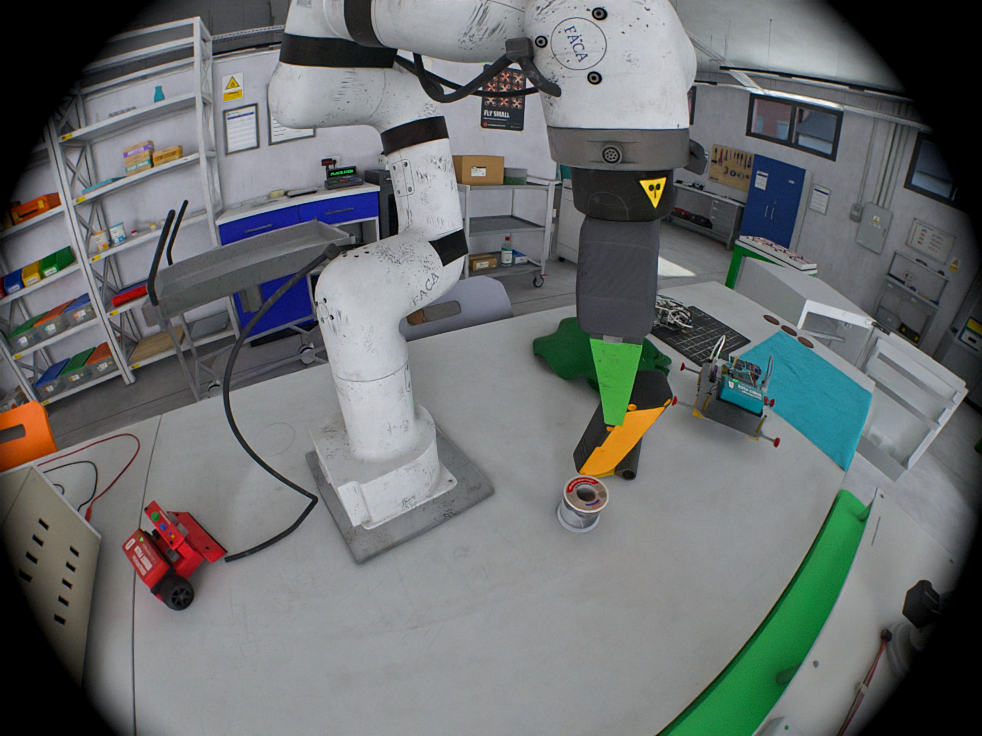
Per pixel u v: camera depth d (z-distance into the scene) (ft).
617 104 0.395
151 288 2.894
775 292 4.123
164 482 1.331
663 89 0.367
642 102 0.383
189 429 1.651
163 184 5.117
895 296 10.003
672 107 0.390
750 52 9.369
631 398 0.895
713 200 18.643
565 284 10.176
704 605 1.041
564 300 9.246
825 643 0.683
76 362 4.903
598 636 0.998
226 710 0.634
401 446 1.291
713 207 17.302
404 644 0.967
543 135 9.173
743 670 0.835
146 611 0.808
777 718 0.522
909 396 3.040
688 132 0.441
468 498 1.438
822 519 1.259
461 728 0.744
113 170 4.153
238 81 4.771
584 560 1.248
